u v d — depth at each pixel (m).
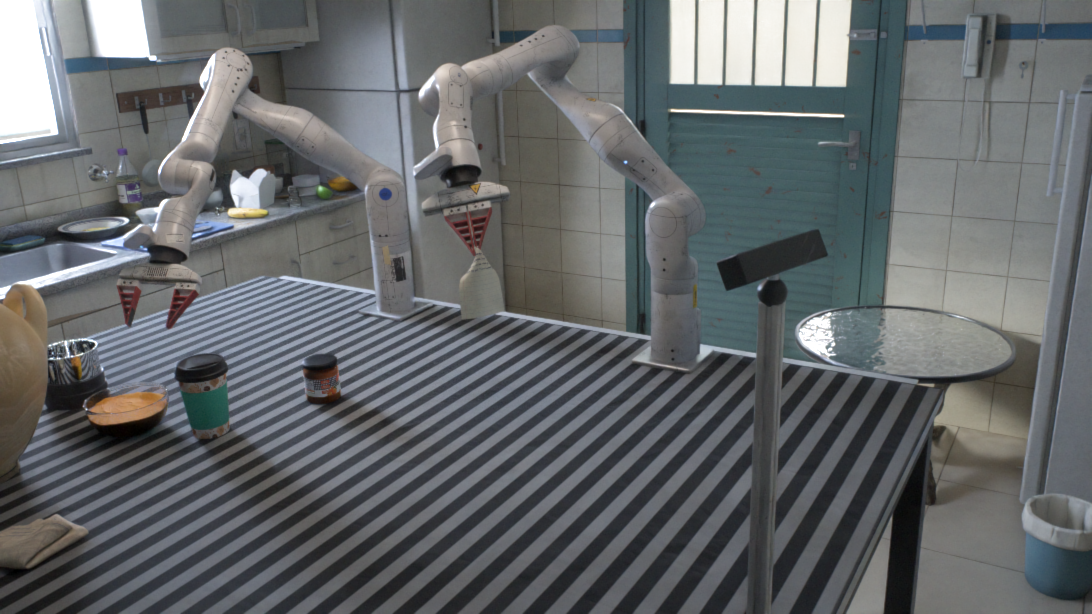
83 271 2.765
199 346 2.097
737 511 1.361
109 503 1.449
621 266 4.094
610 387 1.799
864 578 2.676
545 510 1.383
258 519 1.389
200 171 1.851
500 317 2.209
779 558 1.246
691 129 3.766
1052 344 2.760
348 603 1.188
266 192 3.519
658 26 3.699
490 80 1.741
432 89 1.673
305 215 3.466
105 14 3.145
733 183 3.738
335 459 1.560
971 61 3.118
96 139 3.305
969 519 2.945
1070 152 2.596
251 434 1.662
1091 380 2.735
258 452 1.594
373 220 2.174
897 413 1.647
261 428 1.684
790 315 3.779
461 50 3.882
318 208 3.519
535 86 4.054
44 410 1.794
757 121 3.620
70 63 3.187
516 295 4.431
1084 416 2.773
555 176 4.133
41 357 1.514
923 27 3.194
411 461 1.544
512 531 1.333
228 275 3.233
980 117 3.205
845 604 1.177
